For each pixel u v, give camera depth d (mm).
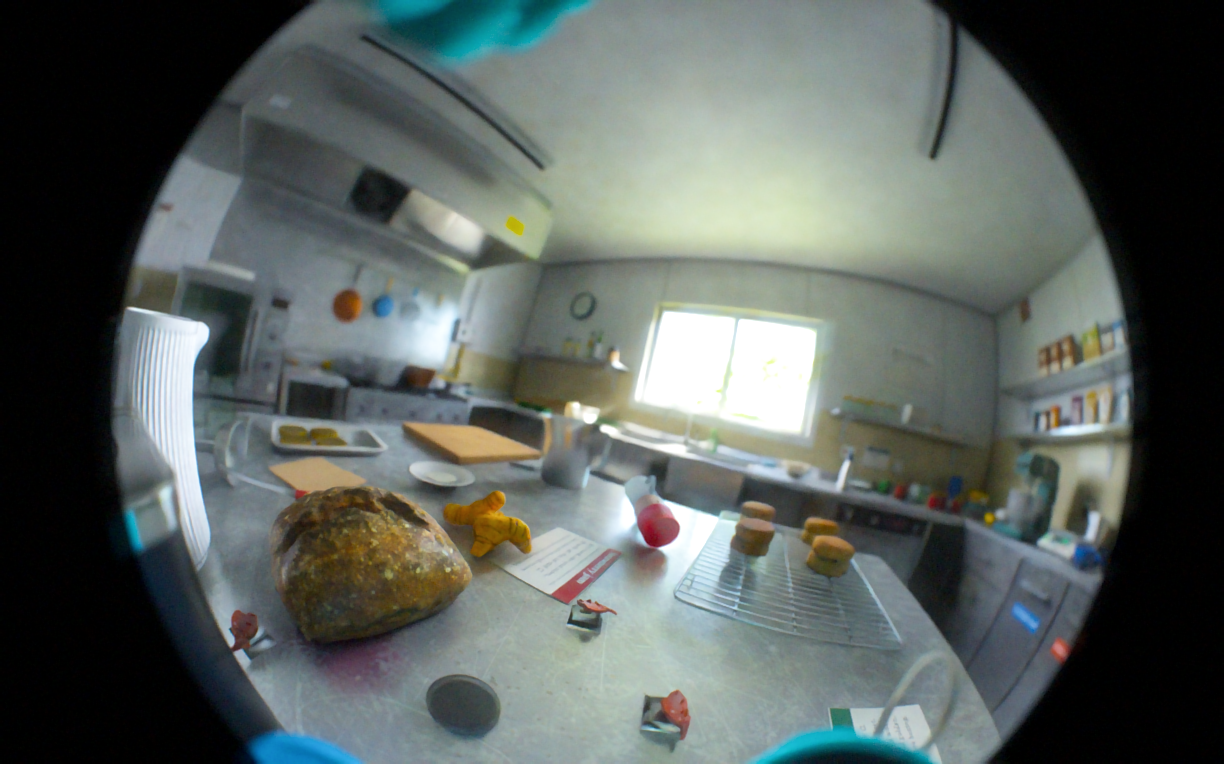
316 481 277
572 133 1244
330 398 1551
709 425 2299
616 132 1206
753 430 2143
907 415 1475
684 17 457
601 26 545
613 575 327
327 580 105
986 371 1241
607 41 626
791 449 1999
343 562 120
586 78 848
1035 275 523
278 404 1221
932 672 115
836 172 1016
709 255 2343
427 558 175
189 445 59
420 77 694
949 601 757
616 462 1965
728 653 209
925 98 314
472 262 2347
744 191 1451
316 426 437
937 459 1445
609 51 682
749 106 841
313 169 860
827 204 1278
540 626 212
